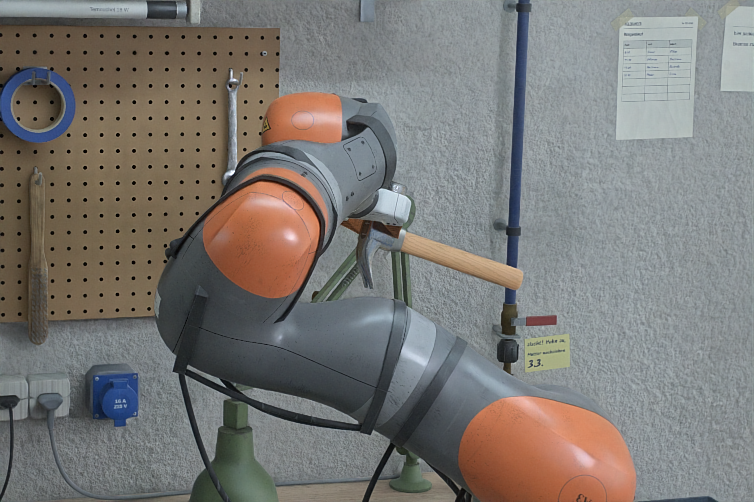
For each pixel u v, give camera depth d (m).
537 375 3.033
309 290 2.871
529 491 1.837
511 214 2.888
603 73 2.966
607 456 1.857
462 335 2.974
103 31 2.663
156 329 2.800
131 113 2.700
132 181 2.720
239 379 1.863
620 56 2.969
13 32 2.621
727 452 3.185
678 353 3.114
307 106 2.151
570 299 3.026
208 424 2.858
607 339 3.064
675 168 3.043
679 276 3.086
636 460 3.128
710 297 3.114
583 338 3.048
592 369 3.065
